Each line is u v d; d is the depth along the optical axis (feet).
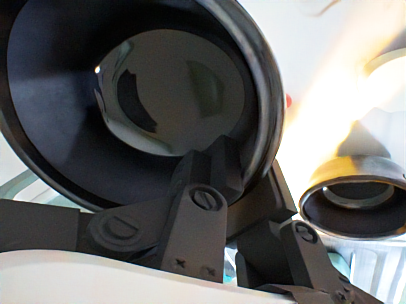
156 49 0.391
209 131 0.446
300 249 0.196
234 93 0.394
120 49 0.399
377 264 1.246
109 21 0.323
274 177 0.281
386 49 0.601
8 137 0.326
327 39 0.643
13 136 0.330
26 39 0.280
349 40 0.622
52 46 0.313
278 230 0.235
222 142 0.295
